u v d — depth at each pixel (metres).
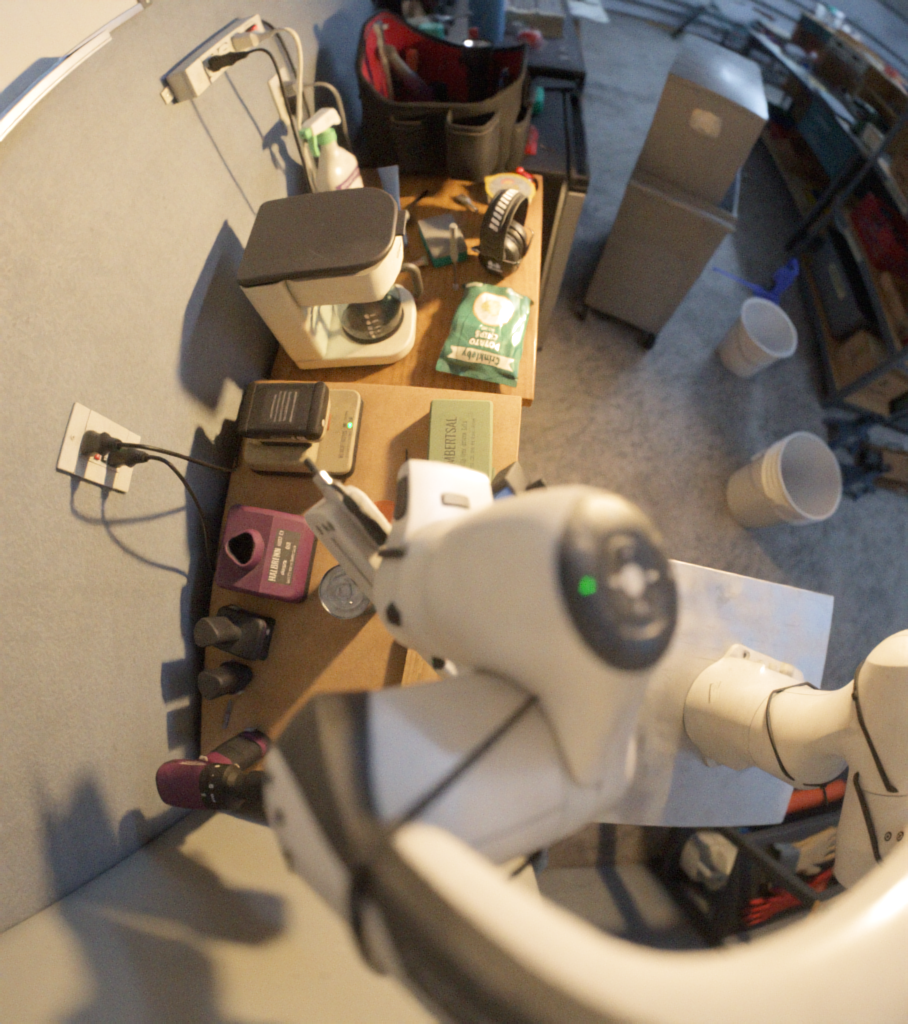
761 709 0.406
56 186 0.208
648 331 1.579
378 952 0.087
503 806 0.145
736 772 0.526
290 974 0.269
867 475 1.365
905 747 0.193
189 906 0.324
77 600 0.356
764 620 0.565
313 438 0.544
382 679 0.588
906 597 1.456
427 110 0.618
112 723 0.398
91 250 0.293
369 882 0.092
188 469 0.554
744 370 1.572
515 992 0.054
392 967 0.081
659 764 0.533
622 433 1.591
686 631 0.565
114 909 0.254
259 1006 0.206
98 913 0.232
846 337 1.498
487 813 0.141
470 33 0.617
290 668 0.590
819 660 0.551
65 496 0.334
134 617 0.455
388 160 0.761
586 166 0.829
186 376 0.516
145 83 0.236
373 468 0.640
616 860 1.311
